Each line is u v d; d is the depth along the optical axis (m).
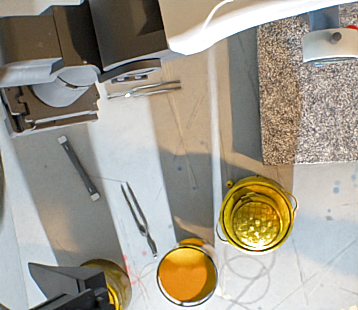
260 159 0.801
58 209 0.850
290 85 0.747
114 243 0.842
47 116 0.537
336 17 0.631
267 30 0.746
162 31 0.394
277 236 0.679
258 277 0.815
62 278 0.435
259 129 0.798
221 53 0.798
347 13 0.730
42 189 0.852
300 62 0.743
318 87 0.742
